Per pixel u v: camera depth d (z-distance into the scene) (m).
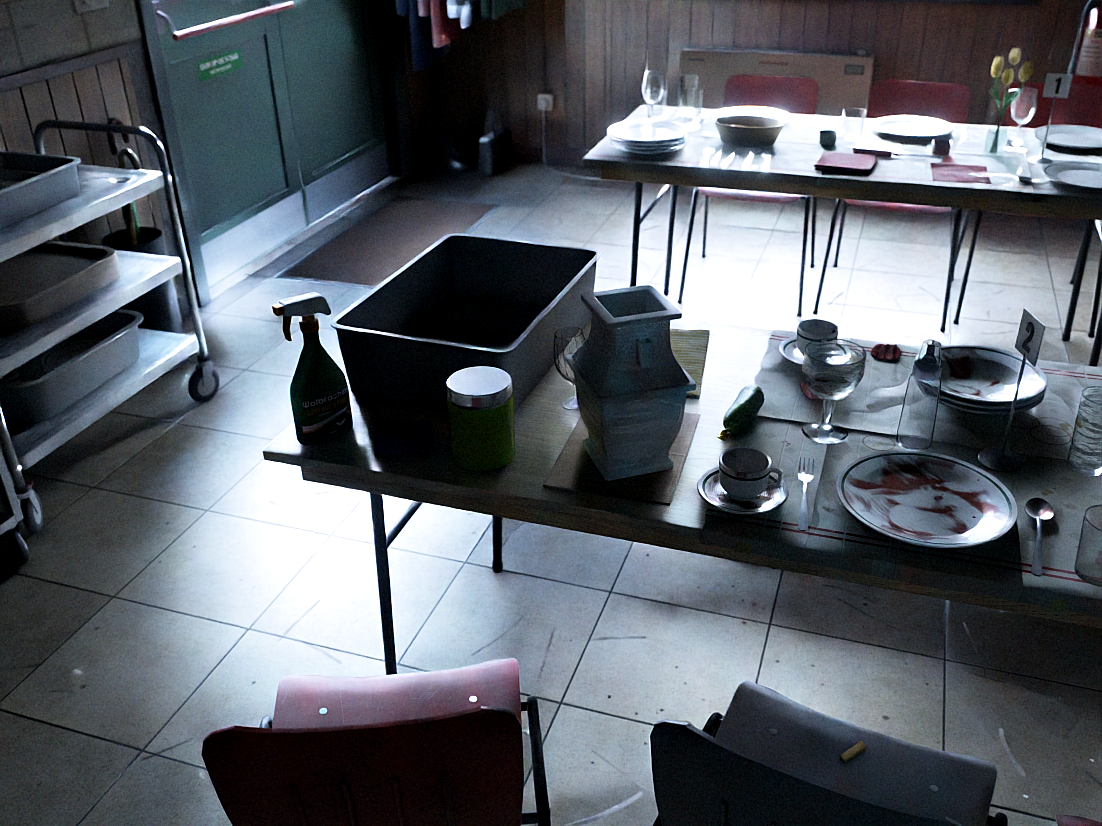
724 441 1.799
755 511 1.584
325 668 2.377
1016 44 4.880
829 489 1.663
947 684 2.298
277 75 4.588
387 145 5.649
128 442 3.280
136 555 2.764
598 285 4.334
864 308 4.079
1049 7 4.764
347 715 1.640
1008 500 1.589
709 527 1.576
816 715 1.618
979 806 1.455
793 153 3.357
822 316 4.021
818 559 1.531
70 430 2.905
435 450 1.791
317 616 2.536
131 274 3.156
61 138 3.384
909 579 1.494
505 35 5.656
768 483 1.664
